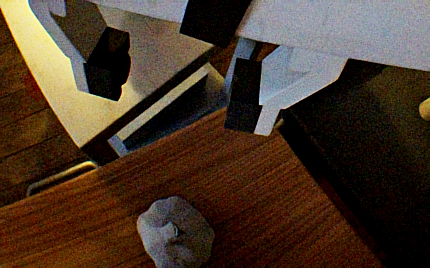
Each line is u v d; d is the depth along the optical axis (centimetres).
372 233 31.8
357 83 42.6
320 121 38.3
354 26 7.2
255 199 25.7
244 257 22.4
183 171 25.3
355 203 32.2
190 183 24.9
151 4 6.9
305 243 24.4
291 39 7.4
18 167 76.8
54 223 18.6
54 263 16.4
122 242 20.0
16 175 74.9
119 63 10.4
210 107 91.6
